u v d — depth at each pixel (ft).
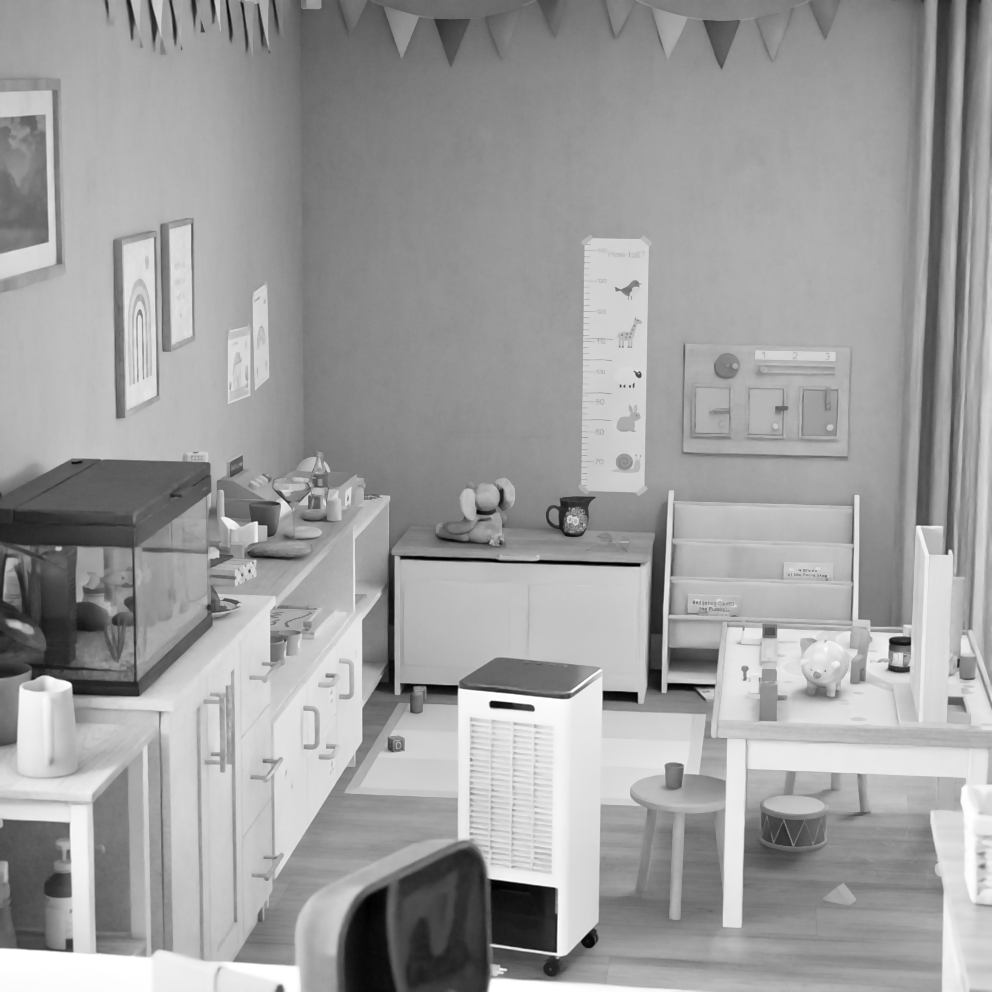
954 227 24.393
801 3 24.772
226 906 16.862
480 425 25.964
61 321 17.189
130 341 18.854
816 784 21.963
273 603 17.863
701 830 20.601
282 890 19.011
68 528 14.860
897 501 25.451
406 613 24.817
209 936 16.250
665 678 25.135
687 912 18.583
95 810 15.144
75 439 17.617
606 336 25.630
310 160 25.676
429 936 8.691
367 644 25.457
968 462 24.784
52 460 17.067
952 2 24.176
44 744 13.672
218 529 20.277
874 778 22.165
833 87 24.903
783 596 25.153
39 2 16.475
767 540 25.586
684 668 25.614
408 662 24.907
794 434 25.522
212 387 21.882
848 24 24.774
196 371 21.257
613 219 25.408
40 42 16.522
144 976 10.167
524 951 17.732
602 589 24.530
